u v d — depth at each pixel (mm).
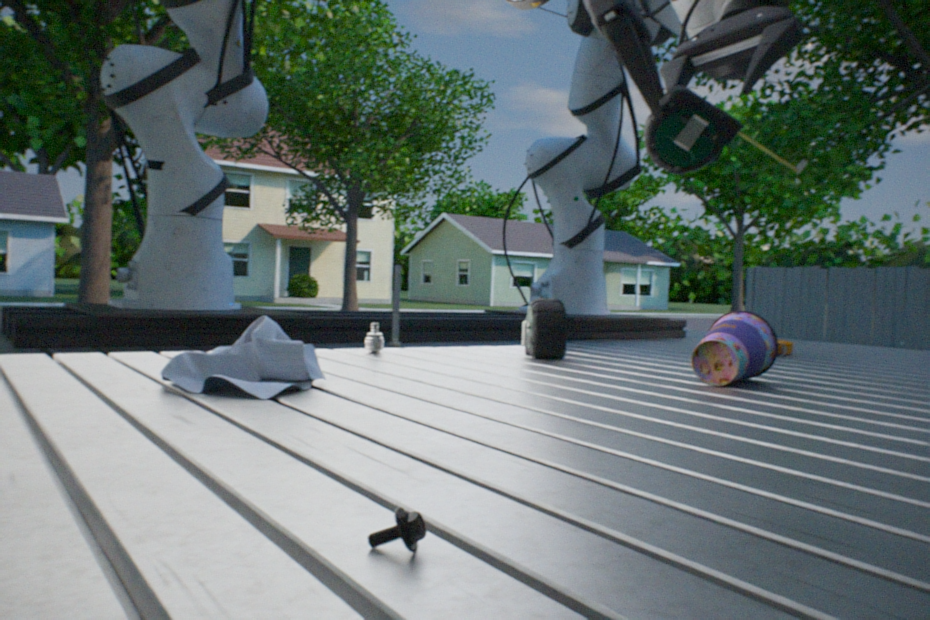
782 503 368
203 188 1109
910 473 443
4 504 317
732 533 318
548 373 881
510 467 418
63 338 948
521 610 234
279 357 678
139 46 1058
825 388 847
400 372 832
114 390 628
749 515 345
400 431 506
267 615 224
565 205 1596
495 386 749
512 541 297
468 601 239
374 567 264
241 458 414
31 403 553
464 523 317
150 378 735
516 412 600
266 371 684
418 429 515
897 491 400
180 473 378
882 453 498
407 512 283
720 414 632
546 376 850
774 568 279
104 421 499
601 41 1501
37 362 791
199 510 320
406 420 547
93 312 966
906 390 857
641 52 797
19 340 919
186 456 417
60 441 436
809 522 338
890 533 336
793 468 444
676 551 293
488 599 241
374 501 361
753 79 838
